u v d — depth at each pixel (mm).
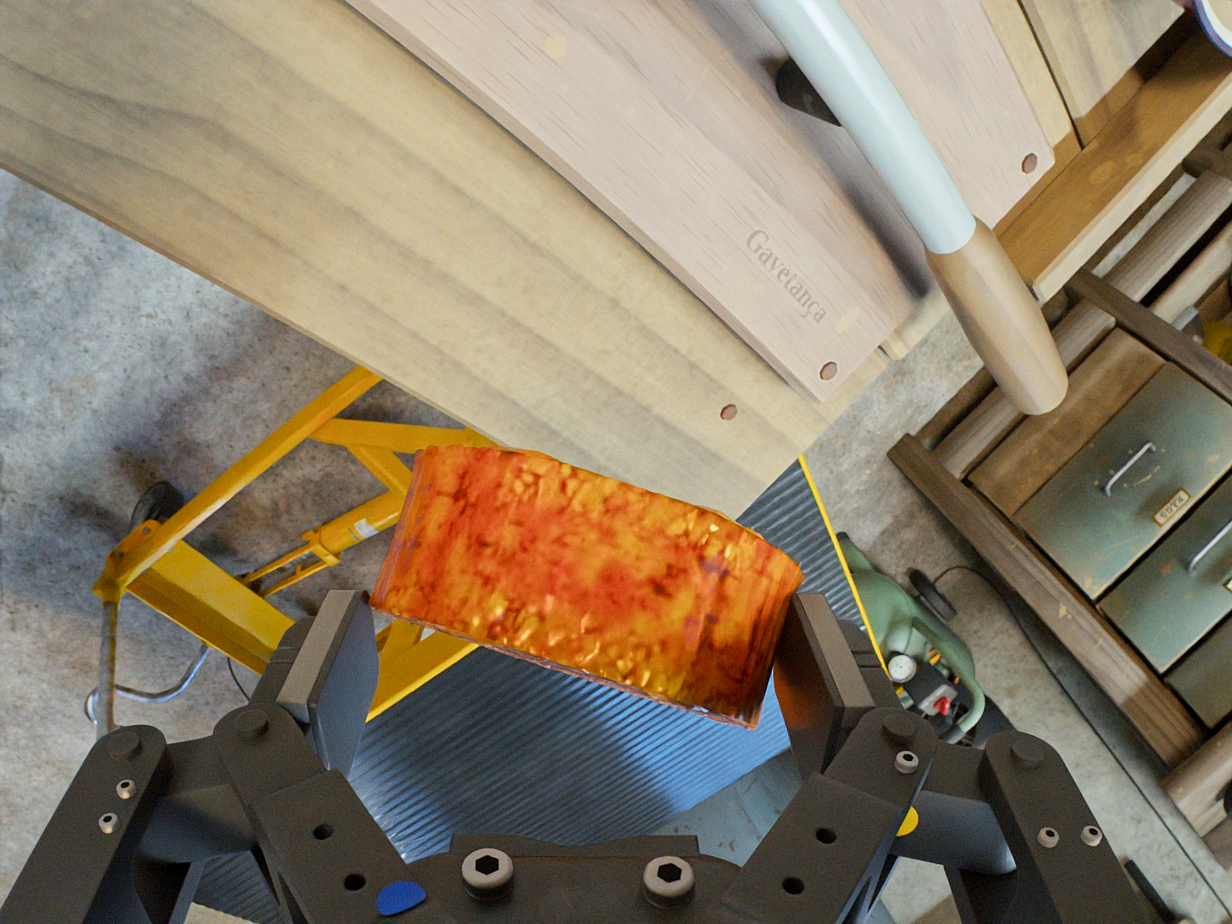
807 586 752
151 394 1053
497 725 731
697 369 334
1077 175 313
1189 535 1166
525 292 286
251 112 214
